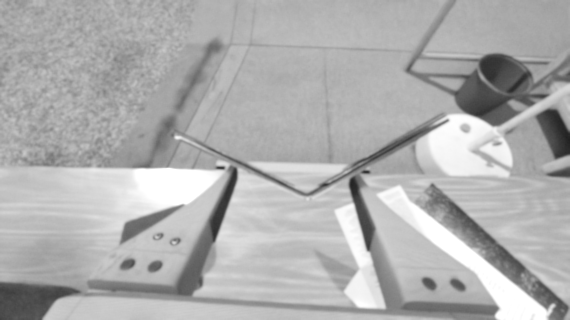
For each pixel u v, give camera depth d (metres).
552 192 0.490
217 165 1.244
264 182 0.481
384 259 0.093
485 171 1.132
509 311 0.399
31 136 1.281
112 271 0.080
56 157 1.236
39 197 0.456
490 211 0.470
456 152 1.169
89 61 1.504
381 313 0.065
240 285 0.406
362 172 1.251
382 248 0.096
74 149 1.257
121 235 0.415
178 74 1.481
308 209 0.462
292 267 0.420
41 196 0.457
